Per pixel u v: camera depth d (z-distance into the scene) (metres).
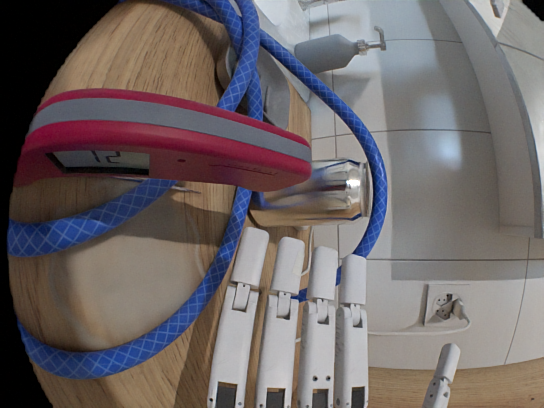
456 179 0.316
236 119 0.057
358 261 0.115
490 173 0.292
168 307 0.111
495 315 0.308
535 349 0.272
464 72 0.275
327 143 0.382
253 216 0.197
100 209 0.062
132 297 0.087
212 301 0.153
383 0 0.289
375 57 0.328
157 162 0.052
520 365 0.273
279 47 0.135
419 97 0.316
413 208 0.346
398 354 0.377
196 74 0.115
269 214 0.190
